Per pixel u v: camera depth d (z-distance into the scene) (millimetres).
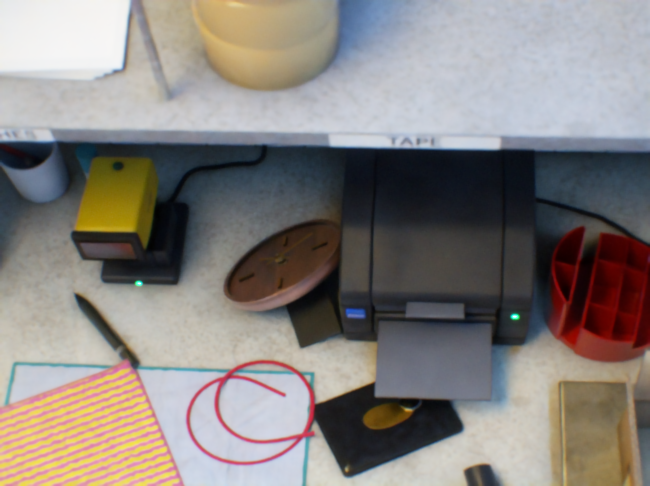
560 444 1300
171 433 1382
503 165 1344
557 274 1381
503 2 955
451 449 1355
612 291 1437
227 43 885
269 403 1393
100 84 937
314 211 1521
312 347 1427
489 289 1303
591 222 1491
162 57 947
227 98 923
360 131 901
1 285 1493
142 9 831
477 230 1304
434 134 897
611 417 1309
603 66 918
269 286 1393
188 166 1566
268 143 920
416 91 916
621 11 944
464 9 954
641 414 1259
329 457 1358
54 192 1537
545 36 936
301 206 1526
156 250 1439
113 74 941
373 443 1348
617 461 1284
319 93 921
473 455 1350
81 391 1412
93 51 946
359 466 1336
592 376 1389
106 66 937
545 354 1406
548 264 1465
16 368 1434
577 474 1279
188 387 1409
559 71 918
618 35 932
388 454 1341
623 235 1479
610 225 1484
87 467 1364
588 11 946
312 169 1553
